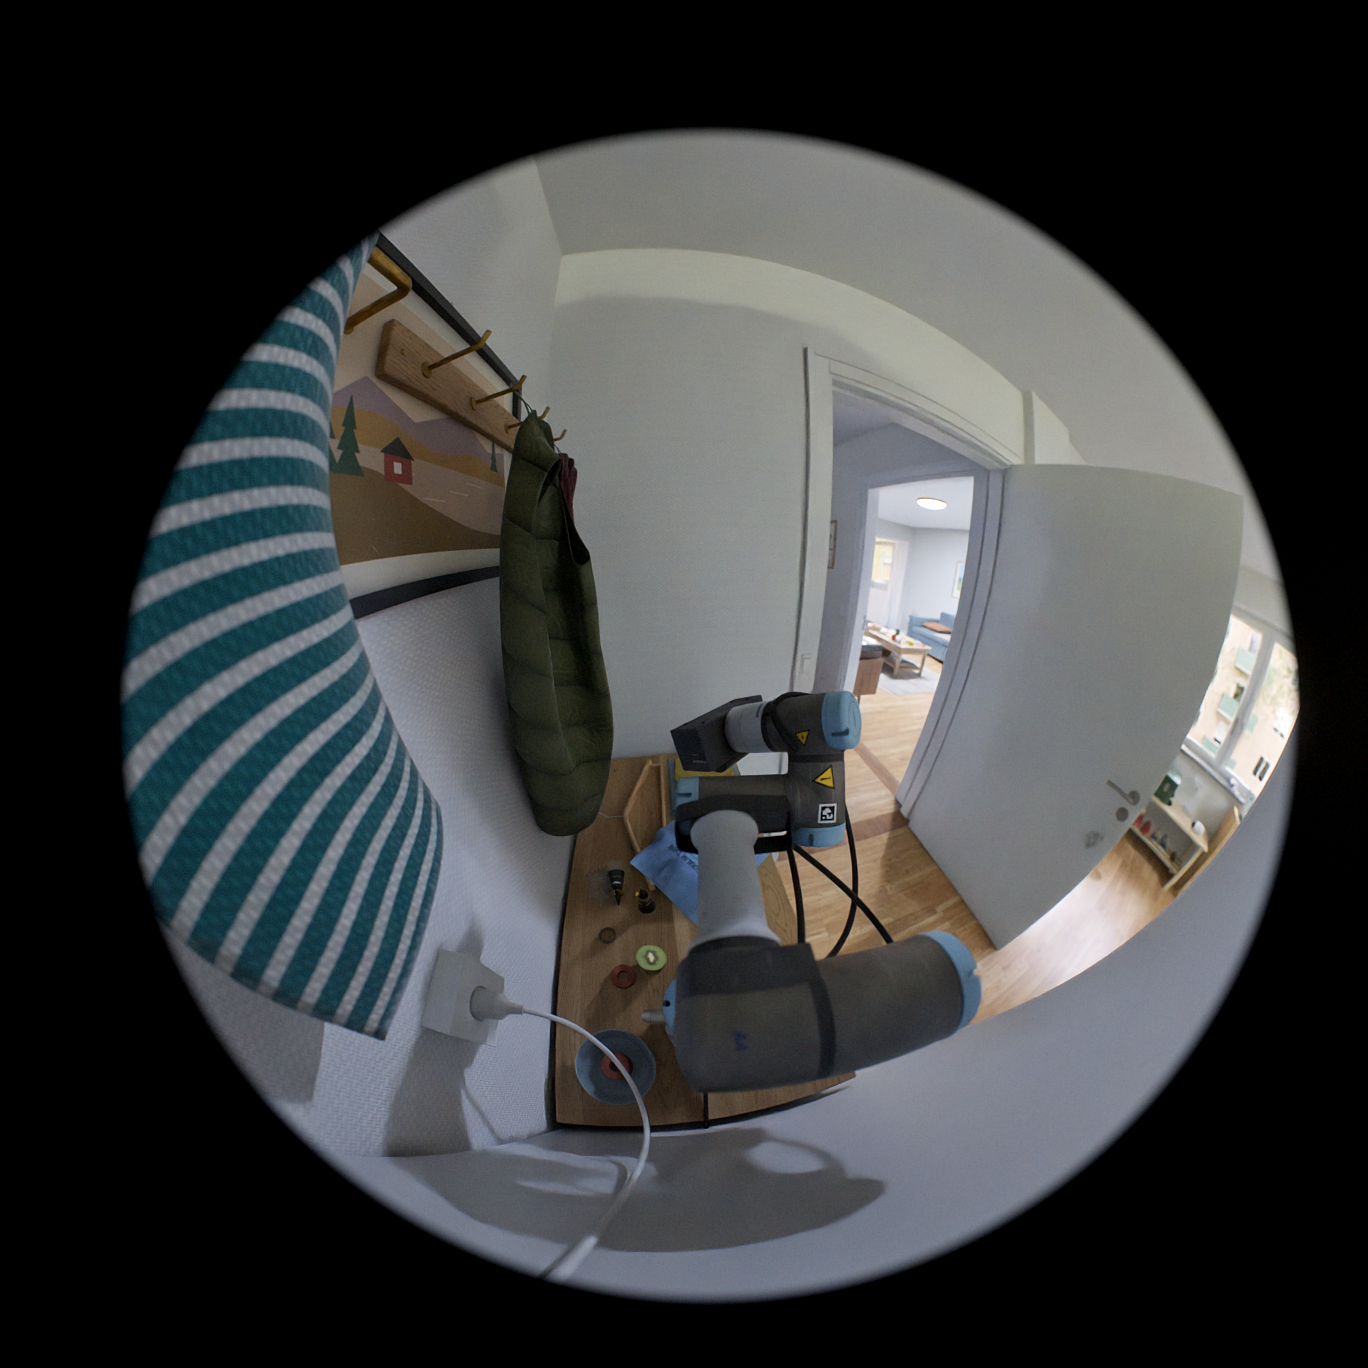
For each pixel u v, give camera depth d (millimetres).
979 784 1153
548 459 257
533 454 255
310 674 67
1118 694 483
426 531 222
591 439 562
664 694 961
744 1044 93
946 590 4870
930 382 521
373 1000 57
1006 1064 80
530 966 346
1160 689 321
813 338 457
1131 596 376
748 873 211
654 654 891
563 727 485
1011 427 583
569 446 559
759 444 635
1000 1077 69
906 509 3761
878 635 4049
